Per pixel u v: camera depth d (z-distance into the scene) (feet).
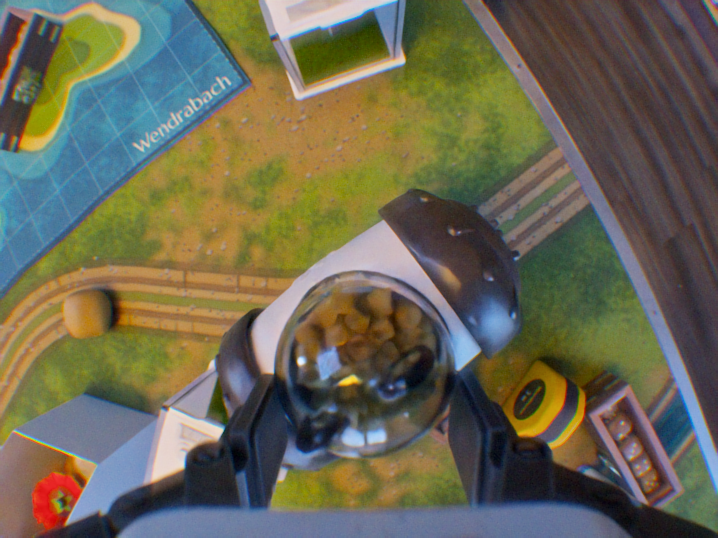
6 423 1.309
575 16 3.821
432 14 1.119
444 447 1.212
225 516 0.214
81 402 1.213
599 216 1.131
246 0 1.145
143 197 1.208
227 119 1.175
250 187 1.187
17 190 1.225
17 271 1.240
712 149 3.830
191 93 1.163
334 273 0.507
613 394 1.039
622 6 3.774
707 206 3.882
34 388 1.286
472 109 1.134
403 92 1.142
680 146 3.855
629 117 3.871
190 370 1.240
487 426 0.327
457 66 1.127
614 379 1.092
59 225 1.217
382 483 1.232
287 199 1.183
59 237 1.221
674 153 3.866
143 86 1.174
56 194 1.215
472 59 1.123
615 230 1.131
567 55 3.863
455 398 0.424
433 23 1.121
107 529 0.247
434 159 1.151
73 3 1.166
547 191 1.139
